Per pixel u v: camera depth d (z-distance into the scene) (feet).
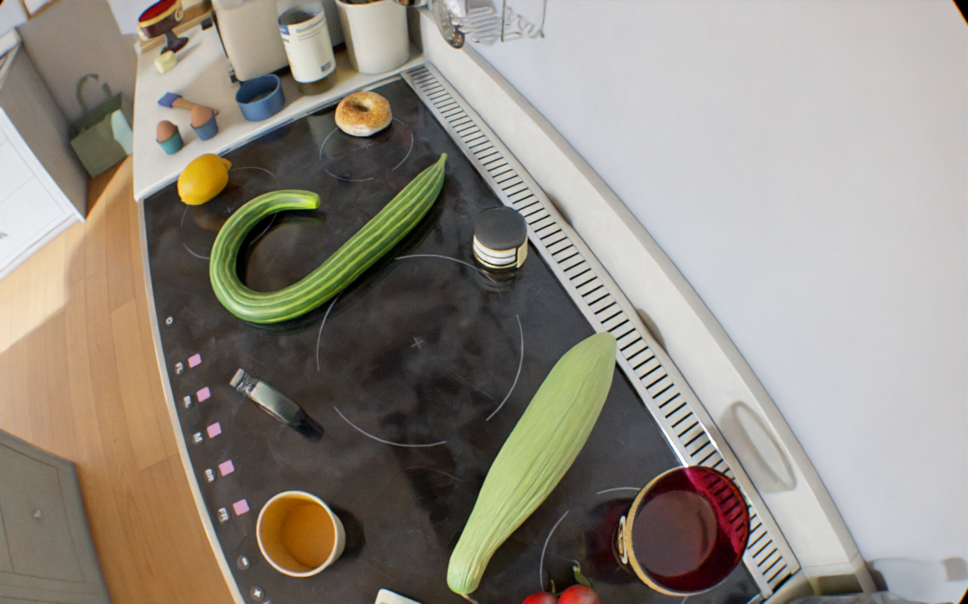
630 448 1.773
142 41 3.238
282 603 1.488
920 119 0.633
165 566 4.006
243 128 2.594
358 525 1.645
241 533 1.606
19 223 5.281
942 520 0.816
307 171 2.423
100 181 6.636
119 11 5.342
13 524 2.769
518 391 1.885
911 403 0.901
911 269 0.806
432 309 2.049
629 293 2.018
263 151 2.511
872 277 0.934
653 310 1.898
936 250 0.717
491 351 1.962
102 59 5.798
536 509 1.676
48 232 5.974
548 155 2.110
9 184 4.704
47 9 4.328
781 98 0.976
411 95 2.690
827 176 0.955
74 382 4.947
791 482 1.425
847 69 0.753
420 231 2.231
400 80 2.764
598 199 1.912
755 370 1.533
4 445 3.175
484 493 1.561
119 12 5.357
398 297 2.075
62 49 5.086
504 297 2.073
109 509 4.232
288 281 2.116
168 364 1.925
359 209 2.296
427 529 1.644
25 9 3.969
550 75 1.890
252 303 1.921
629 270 1.939
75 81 5.718
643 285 1.890
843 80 0.779
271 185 2.387
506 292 2.084
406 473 1.740
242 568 1.536
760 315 1.410
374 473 1.738
